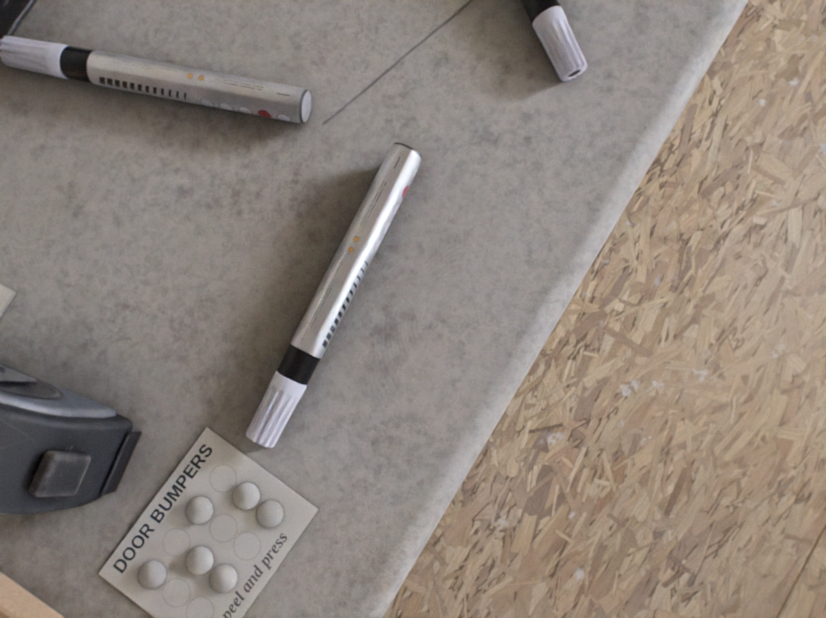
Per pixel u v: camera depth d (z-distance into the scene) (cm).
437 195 29.7
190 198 29.7
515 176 29.8
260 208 29.7
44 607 27.3
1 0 30.1
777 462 100.8
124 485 28.3
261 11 30.8
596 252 30.0
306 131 30.1
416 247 29.4
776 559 99.1
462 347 28.9
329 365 28.8
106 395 28.7
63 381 28.8
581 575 99.0
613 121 30.1
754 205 105.5
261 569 27.8
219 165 29.9
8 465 22.4
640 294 103.9
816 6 109.4
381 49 30.5
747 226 105.1
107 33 30.7
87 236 29.6
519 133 30.0
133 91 29.6
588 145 30.0
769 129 106.9
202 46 30.6
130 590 27.7
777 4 109.4
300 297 29.2
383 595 27.9
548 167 29.8
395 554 28.0
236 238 29.5
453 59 30.5
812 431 101.3
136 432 28.0
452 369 28.8
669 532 99.6
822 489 100.3
